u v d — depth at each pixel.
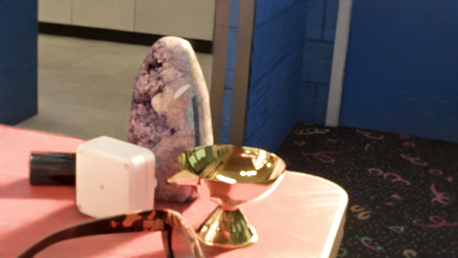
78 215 0.644
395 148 3.266
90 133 3.165
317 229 0.652
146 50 4.879
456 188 2.840
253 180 0.638
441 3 3.230
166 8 4.839
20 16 3.087
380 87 3.415
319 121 3.525
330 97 3.477
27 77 3.230
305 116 3.537
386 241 2.344
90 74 4.157
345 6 3.338
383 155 3.161
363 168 2.987
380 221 2.492
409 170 3.002
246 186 0.571
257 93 2.580
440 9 3.239
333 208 0.699
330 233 0.644
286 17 2.902
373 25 3.342
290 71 3.180
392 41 3.339
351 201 2.645
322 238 0.635
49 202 0.665
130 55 4.700
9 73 3.076
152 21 4.891
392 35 3.331
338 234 0.677
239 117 2.438
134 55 4.708
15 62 3.109
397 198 2.701
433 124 3.395
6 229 0.606
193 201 0.692
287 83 3.152
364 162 3.058
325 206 0.703
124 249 0.589
